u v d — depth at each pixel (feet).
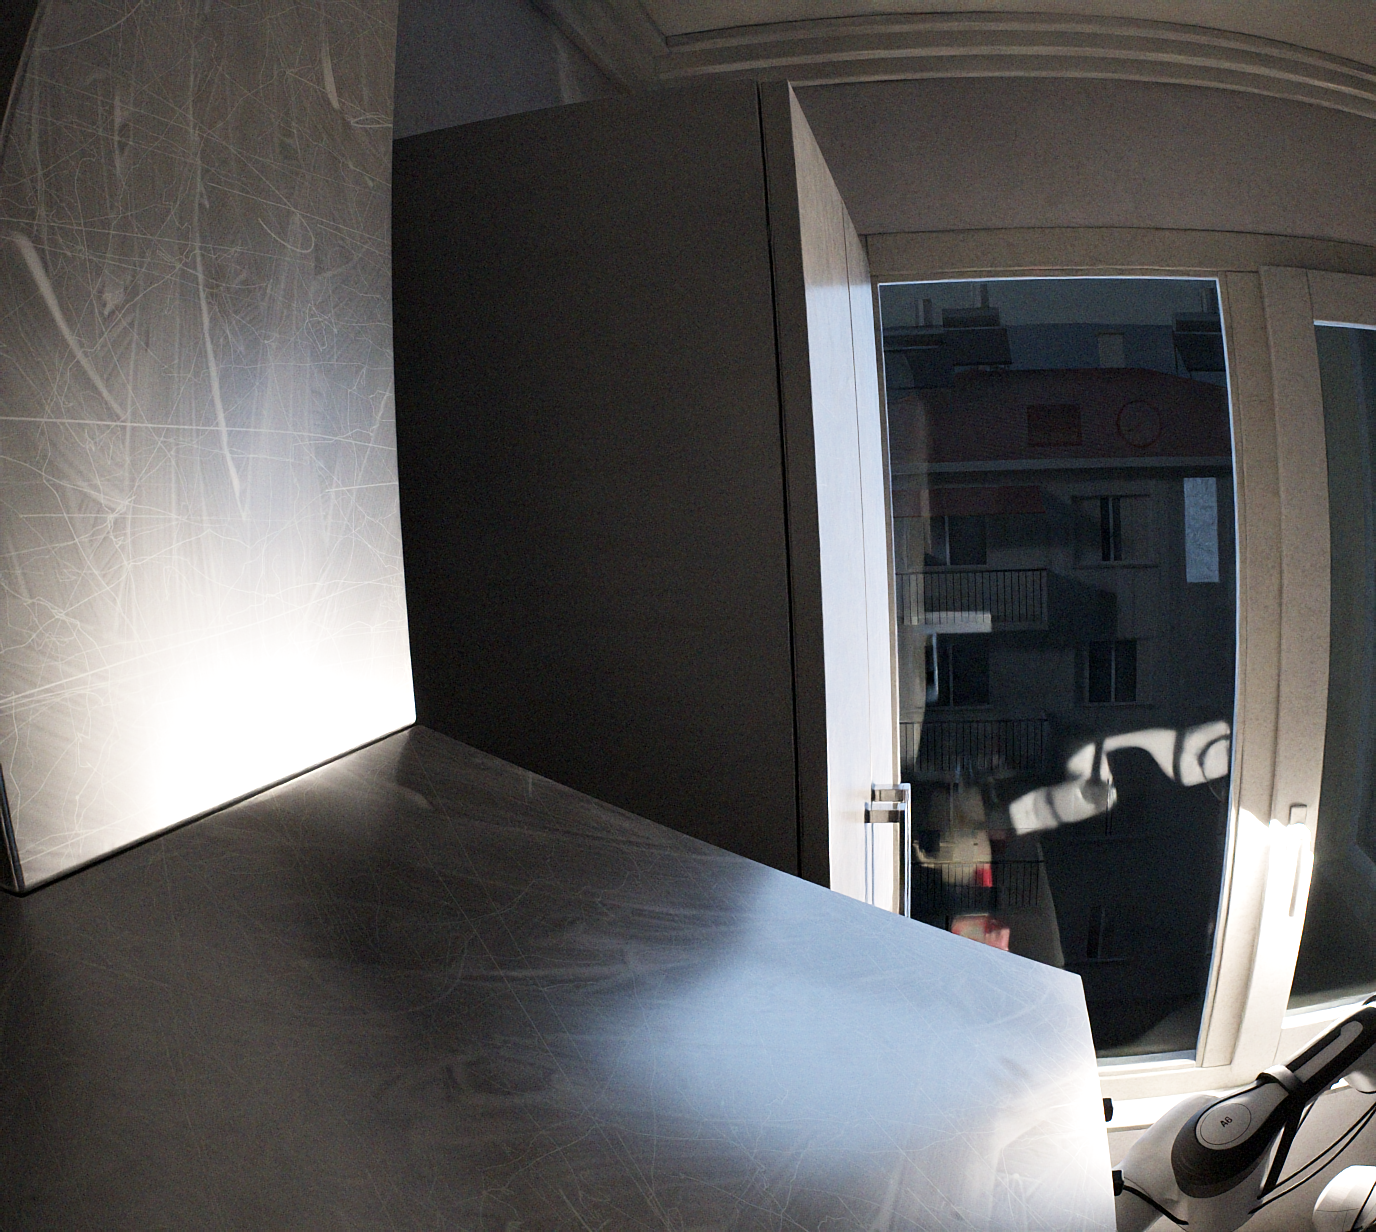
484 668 2.215
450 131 2.111
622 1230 0.747
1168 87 4.069
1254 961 4.428
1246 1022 4.451
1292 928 4.359
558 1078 0.895
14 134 0.642
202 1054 0.680
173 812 0.899
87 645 0.800
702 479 2.063
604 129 2.032
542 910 1.143
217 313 0.972
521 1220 0.705
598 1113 0.877
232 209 0.981
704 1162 0.881
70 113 0.710
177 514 0.924
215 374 0.975
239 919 0.848
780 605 2.053
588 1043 0.967
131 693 0.854
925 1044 1.297
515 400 2.137
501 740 2.224
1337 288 4.009
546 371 2.115
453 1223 0.666
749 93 1.954
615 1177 0.806
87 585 0.801
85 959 0.684
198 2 0.855
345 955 0.891
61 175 0.719
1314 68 3.692
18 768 0.706
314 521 1.156
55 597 0.762
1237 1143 2.237
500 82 3.207
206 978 0.758
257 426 1.049
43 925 0.682
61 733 0.761
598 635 2.147
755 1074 1.056
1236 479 4.343
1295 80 3.802
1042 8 3.921
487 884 1.131
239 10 0.931
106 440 0.823
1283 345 4.124
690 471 2.067
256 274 1.033
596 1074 0.928
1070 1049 1.491
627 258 2.050
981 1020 1.443
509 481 2.158
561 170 2.062
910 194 4.442
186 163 0.895
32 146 0.671
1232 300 4.225
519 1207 0.718
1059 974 1.768
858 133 4.462
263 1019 0.757
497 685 2.212
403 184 2.149
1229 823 4.505
